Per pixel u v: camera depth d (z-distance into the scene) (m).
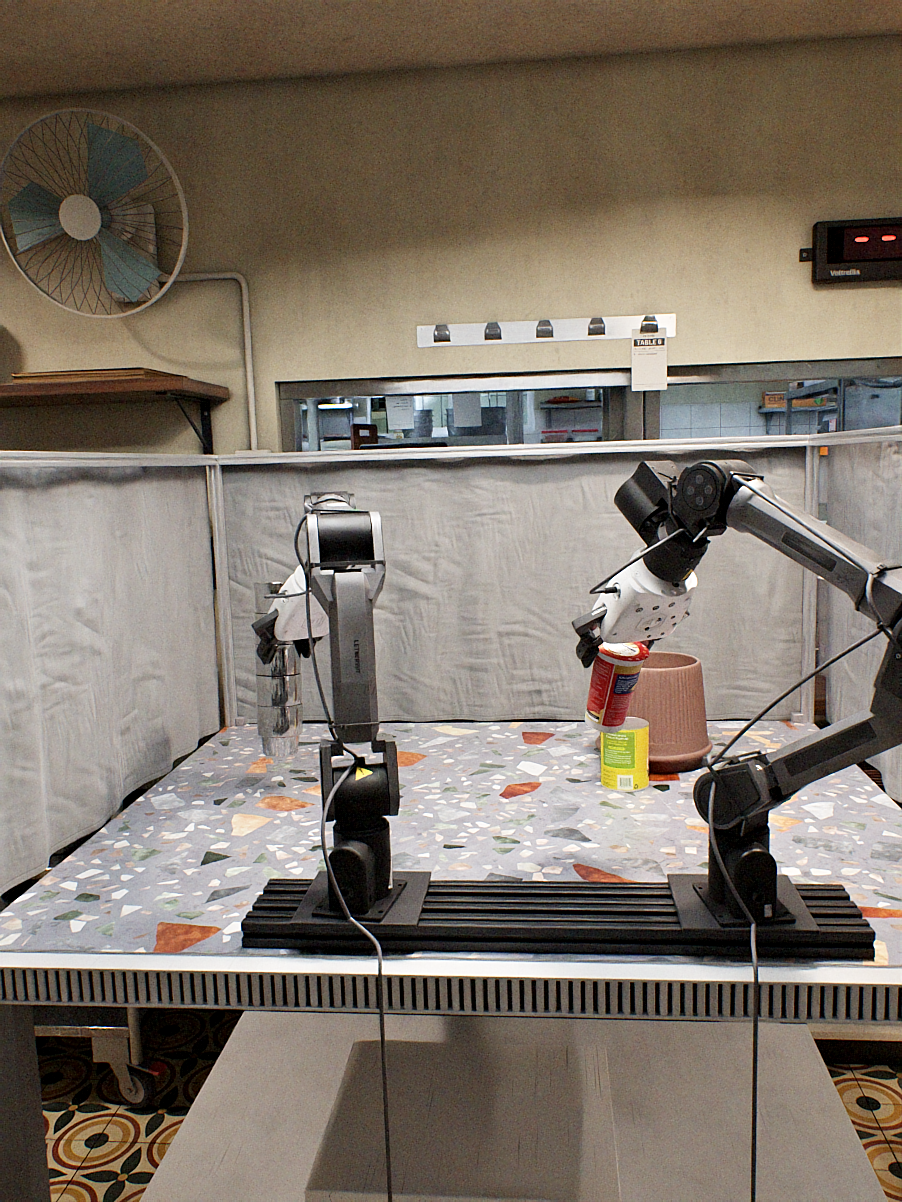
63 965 1.062
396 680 2.015
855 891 1.172
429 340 2.321
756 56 2.167
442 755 1.773
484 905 1.098
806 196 2.199
